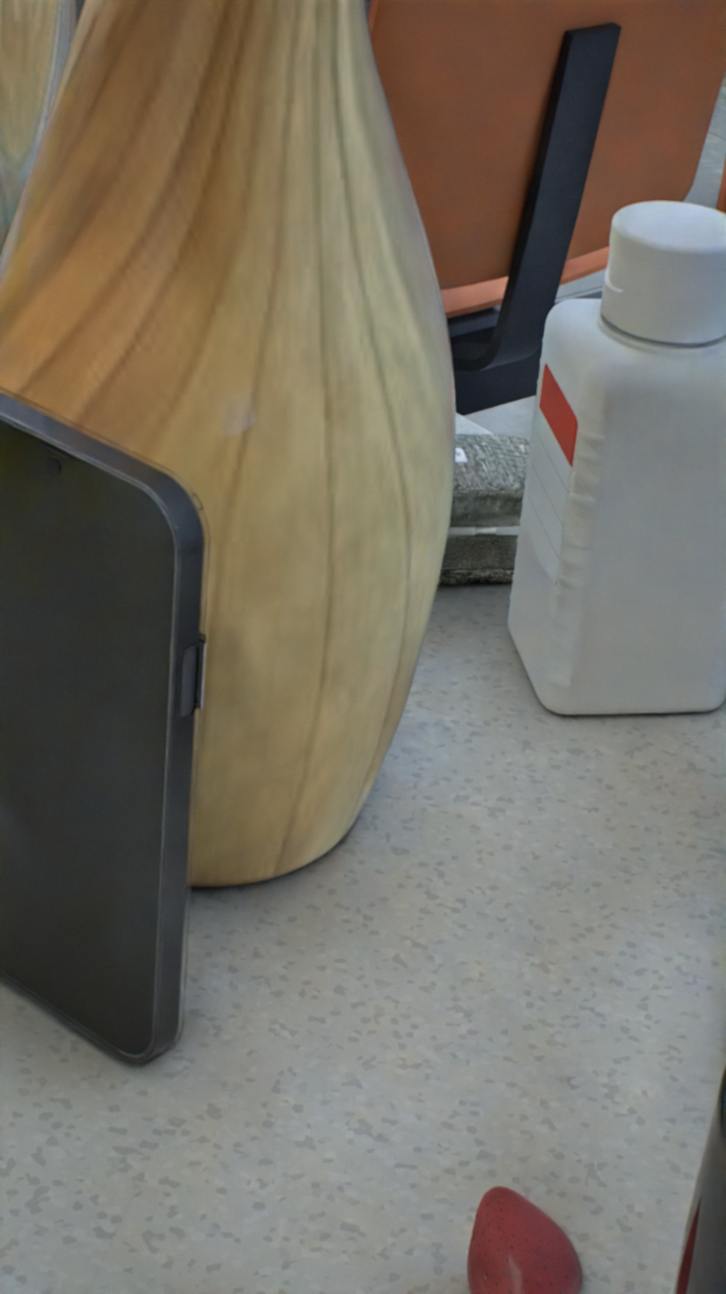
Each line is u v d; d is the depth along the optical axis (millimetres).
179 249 544
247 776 603
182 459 557
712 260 654
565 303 695
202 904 620
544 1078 573
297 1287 510
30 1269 509
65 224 552
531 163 2290
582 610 691
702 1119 565
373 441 577
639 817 669
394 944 612
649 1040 588
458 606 761
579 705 706
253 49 535
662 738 704
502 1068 575
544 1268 490
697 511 680
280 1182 536
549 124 2261
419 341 584
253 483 562
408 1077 569
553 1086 571
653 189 2445
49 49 856
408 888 633
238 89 537
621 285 666
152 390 552
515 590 736
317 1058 573
